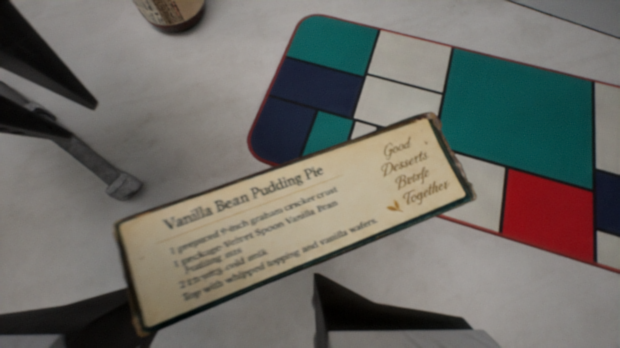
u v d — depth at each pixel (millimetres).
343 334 63
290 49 327
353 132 291
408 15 346
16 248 256
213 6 353
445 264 249
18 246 256
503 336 230
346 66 319
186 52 329
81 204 269
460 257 250
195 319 235
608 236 254
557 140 286
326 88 309
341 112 299
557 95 304
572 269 246
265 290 243
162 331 233
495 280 244
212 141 290
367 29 337
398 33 334
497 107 299
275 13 349
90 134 294
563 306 237
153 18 309
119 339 82
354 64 320
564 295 240
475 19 343
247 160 283
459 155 281
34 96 310
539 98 303
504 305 237
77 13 351
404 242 255
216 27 342
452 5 351
